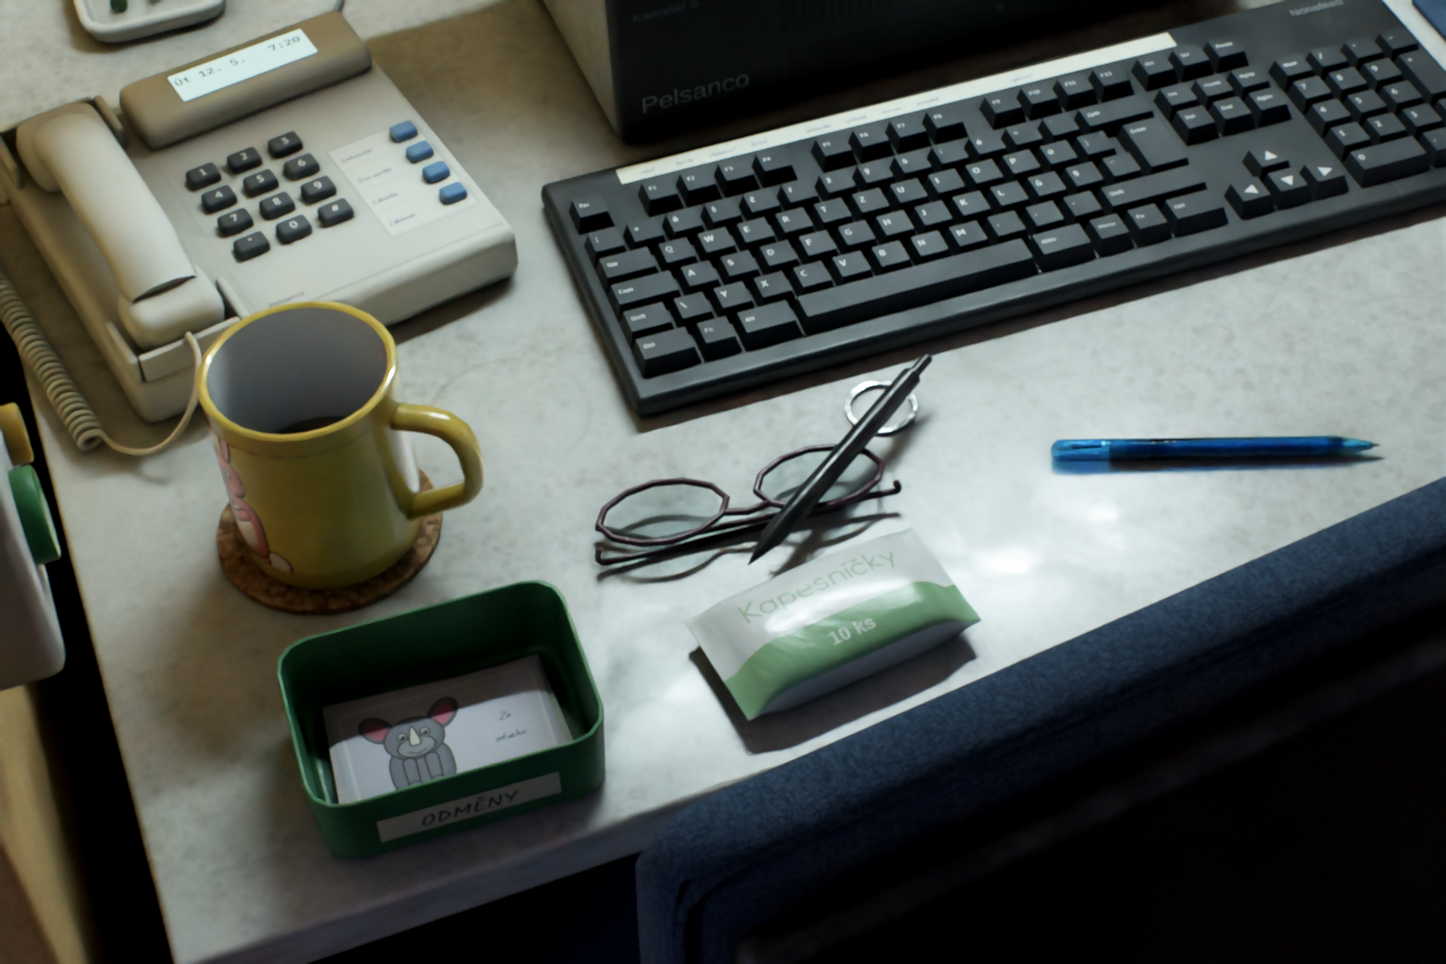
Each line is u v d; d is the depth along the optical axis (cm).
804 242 112.1
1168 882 82.3
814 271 110.7
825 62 120.4
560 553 102.6
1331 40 121.8
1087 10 124.2
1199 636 78.1
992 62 124.0
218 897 91.7
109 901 115.6
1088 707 76.9
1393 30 120.9
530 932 121.9
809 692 95.7
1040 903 78.5
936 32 121.6
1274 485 103.5
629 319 109.1
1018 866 75.7
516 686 97.1
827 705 96.6
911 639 96.6
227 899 91.6
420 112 123.3
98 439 107.9
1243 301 111.2
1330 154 115.9
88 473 107.1
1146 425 106.2
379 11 129.3
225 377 99.0
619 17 114.0
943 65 124.0
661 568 101.8
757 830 73.7
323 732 96.5
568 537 103.2
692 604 100.4
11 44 128.8
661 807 93.7
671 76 117.6
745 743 95.5
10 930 83.8
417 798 90.3
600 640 99.3
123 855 134.5
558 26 125.9
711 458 106.0
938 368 109.2
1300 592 79.1
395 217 112.9
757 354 108.4
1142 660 77.5
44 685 116.0
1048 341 110.0
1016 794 77.1
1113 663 77.3
